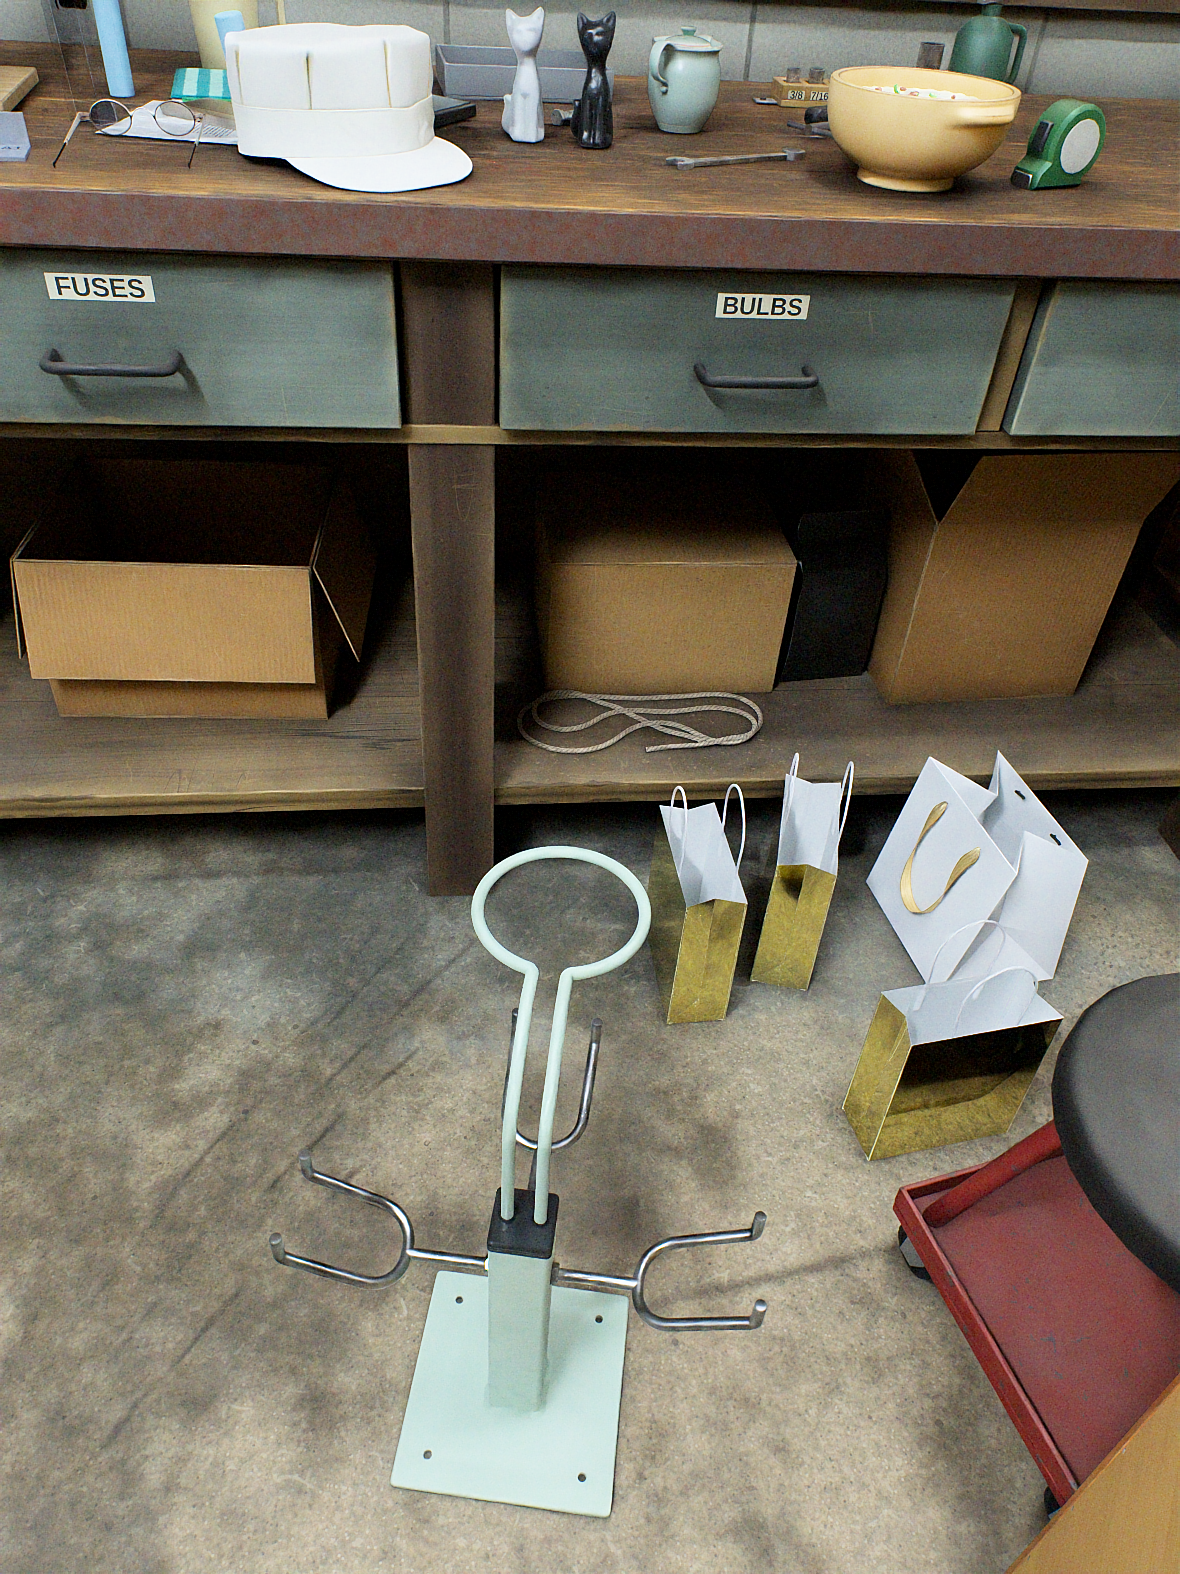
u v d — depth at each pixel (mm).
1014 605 1617
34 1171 1249
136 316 1044
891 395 1171
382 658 1716
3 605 1764
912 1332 1170
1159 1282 1118
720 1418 1096
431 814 1498
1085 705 1731
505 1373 1034
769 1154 1318
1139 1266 1129
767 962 1492
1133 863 1740
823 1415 1104
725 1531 1024
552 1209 914
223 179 1005
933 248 1059
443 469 1193
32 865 1601
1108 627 1912
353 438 1158
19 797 1434
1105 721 1702
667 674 1664
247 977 1471
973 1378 1139
